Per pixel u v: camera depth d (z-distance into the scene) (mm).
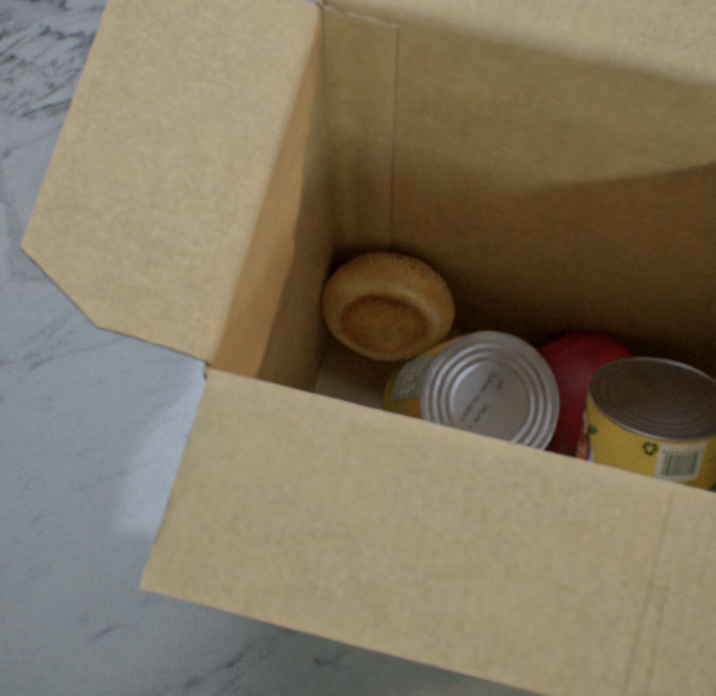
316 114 590
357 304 742
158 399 829
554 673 455
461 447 474
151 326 487
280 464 475
